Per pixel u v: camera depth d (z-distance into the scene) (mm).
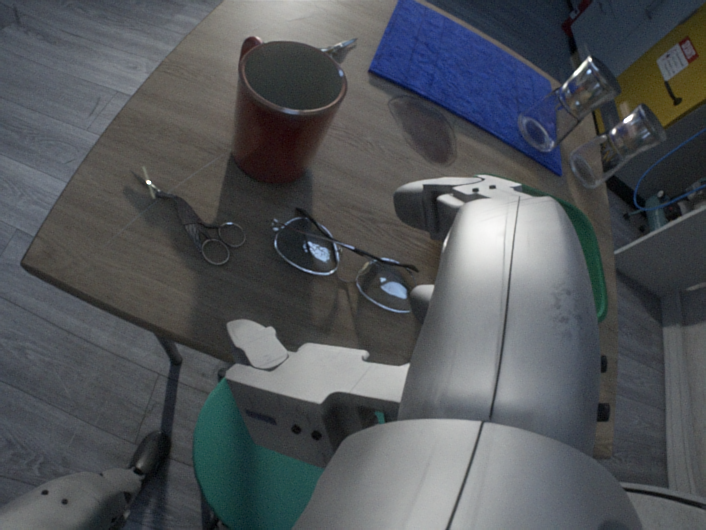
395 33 453
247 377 102
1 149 899
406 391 69
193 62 339
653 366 1515
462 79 461
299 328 284
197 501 794
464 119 434
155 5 1290
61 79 1042
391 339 305
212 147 313
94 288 242
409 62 437
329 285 304
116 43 1164
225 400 508
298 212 318
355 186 346
